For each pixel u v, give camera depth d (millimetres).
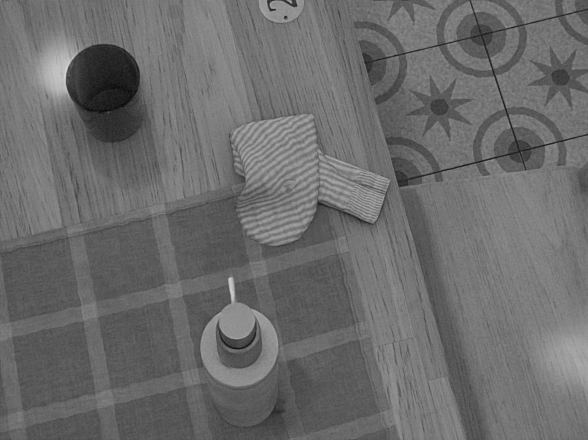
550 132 1898
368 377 999
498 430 1280
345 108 1079
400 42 1944
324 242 1036
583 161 1883
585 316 1323
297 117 1057
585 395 1294
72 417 984
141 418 985
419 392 997
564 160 1883
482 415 1285
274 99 1080
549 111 1909
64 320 1010
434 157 1880
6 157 1057
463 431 987
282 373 999
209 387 917
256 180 1019
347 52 1097
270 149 1038
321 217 1044
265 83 1085
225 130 1070
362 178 1049
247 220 1037
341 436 983
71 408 986
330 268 1029
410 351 1008
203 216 1042
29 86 1080
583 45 1948
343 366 1002
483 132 1896
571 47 1946
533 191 1369
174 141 1065
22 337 1005
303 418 986
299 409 988
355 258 1033
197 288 1021
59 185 1050
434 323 1017
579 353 1309
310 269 1028
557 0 1974
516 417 1285
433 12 1963
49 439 978
